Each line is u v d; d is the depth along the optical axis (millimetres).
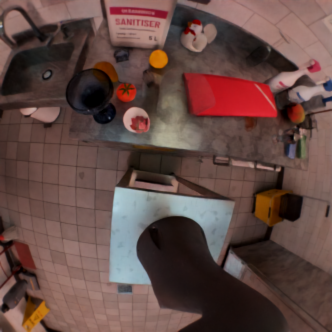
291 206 1255
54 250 1210
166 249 317
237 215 1550
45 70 477
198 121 438
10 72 359
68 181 1211
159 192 429
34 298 1151
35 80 472
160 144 423
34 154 1123
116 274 415
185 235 354
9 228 997
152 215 421
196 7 307
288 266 932
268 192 1424
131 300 1408
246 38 381
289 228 1309
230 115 437
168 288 228
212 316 132
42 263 1183
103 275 1325
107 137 396
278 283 753
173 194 433
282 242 1357
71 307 1269
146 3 202
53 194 1188
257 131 483
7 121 1014
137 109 388
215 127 449
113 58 376
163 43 365
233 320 108
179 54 411
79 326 1302
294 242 1177
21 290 864
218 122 450
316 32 185
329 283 476
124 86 351
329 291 400
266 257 1173
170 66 410
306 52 307
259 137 486
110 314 1375
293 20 204
